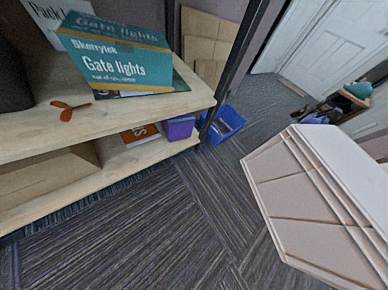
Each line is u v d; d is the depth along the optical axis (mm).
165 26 435
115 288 366
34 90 219
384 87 1263
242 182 714
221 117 1017
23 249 358
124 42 214
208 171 690
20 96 181
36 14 245
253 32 237
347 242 333
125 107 258
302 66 2130
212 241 505
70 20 203
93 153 406
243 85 1565
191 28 506
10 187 254
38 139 176
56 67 266
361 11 1490
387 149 571
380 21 1423
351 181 356
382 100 972
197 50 579
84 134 200
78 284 351
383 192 372
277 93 1765
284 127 1243
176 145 547
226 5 532
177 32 503
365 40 1548
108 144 459
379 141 580
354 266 323
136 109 264
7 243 356
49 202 323
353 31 1589
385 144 570
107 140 467
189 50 555
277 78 2226
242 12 603
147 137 526
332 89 1953
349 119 1094
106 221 445
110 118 232
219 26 577
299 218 455
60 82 246
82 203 455
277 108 1463
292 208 479
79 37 184
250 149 900
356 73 1705
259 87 1692
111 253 404
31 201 315
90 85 246
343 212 337
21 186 268
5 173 228
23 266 342
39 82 231
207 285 427
